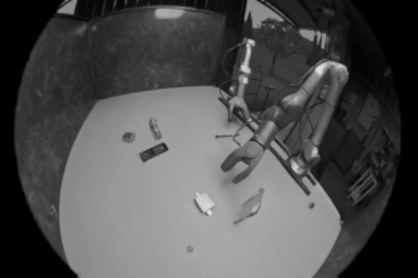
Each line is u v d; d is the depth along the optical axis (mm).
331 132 998
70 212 144
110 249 138
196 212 310
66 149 295
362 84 797
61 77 221
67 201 166
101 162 361
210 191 372
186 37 773
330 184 1255
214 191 374
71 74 310
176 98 866
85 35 310
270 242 230
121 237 187
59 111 249
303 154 435
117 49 586
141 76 832
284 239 229
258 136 331
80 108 464
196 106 804
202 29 768
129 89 848
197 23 715
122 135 500
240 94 592
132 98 805
